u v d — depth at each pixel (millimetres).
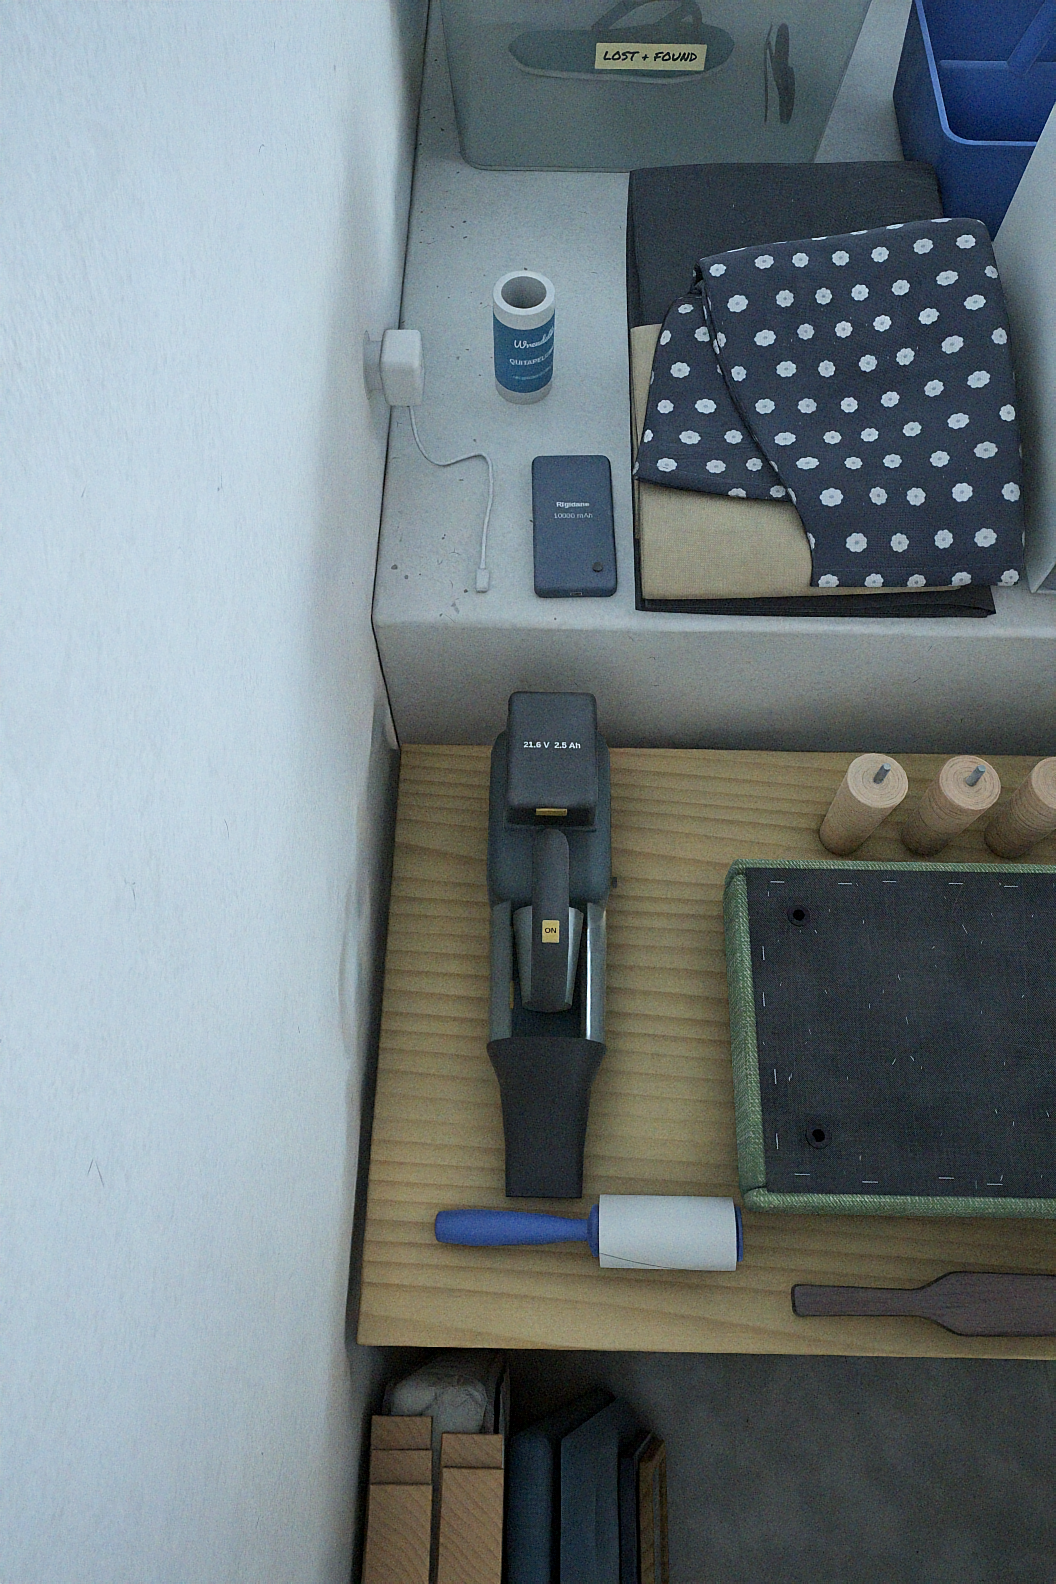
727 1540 1502
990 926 881
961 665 942
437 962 954
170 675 409
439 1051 922
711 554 876
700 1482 1530
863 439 886
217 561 467
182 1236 437
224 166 466
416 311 1044
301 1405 681
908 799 1021
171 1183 422
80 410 324
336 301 726
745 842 1002
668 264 1037
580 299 1052
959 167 1008
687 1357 1595
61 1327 324
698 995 943
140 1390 392
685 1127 897
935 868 902
